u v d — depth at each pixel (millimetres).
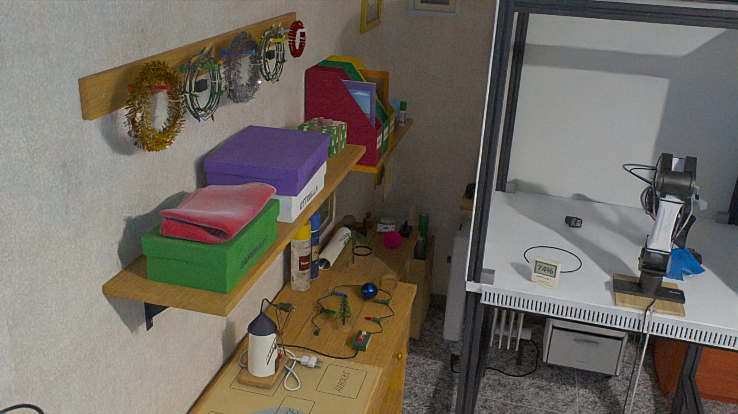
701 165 2573
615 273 2170
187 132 1494
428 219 3315
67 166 1114
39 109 1033
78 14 1090
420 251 3241
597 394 3044
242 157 1539
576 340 3083
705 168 2572
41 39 1017
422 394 2986
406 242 2697
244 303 1966
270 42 1695
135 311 1384
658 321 1919
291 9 2011
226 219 1232
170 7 1356
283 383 1772
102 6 1146
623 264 2231
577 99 2612
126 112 1257
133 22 1240
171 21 1367
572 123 2650
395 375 2423
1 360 963
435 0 3096
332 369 1837
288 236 1487
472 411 2558
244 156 1546
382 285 2289
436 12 3107
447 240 3526
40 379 1122
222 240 1218
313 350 1920
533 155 2737
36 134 1034
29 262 1058
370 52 3043
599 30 2503
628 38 2486
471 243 2026
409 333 3201
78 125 1127
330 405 1701
